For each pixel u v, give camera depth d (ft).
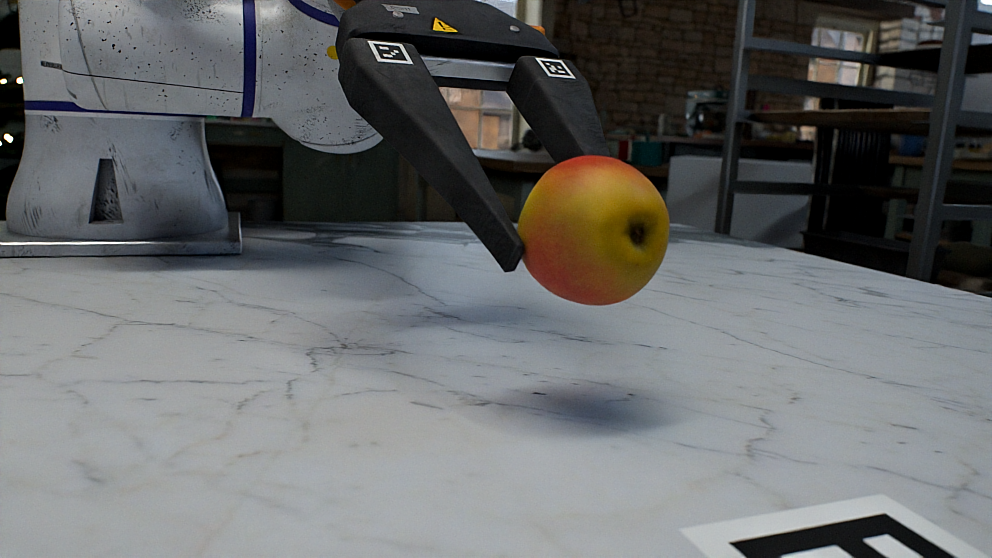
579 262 0.852
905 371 1.296
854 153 4.962
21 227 1.997
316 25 1.638
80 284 1.628
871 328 1.607
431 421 0.966
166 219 2.071
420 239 2.574
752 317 1.654
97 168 1.985
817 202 5.103
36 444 0.829
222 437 0.880
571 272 0.864
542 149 22.743
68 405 0.947
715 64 24.581
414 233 2.715
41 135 1.995
